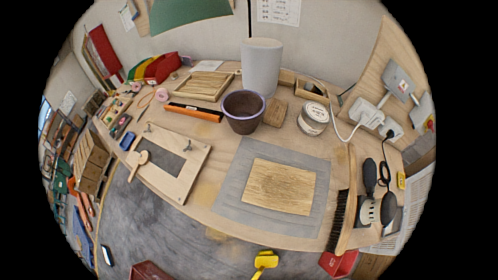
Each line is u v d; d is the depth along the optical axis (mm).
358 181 255
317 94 426
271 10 337
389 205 90
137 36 578
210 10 106
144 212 904
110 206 876
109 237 608
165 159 331
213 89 506
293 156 325
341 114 365
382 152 281
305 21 322
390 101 176
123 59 868
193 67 658
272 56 294
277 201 258
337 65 428
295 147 343
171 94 532
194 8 94
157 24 100
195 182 309
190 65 672
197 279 544
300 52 482
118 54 790
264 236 227
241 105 381
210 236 815
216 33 536
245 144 357
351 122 363
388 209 87
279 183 280
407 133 162
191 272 589
